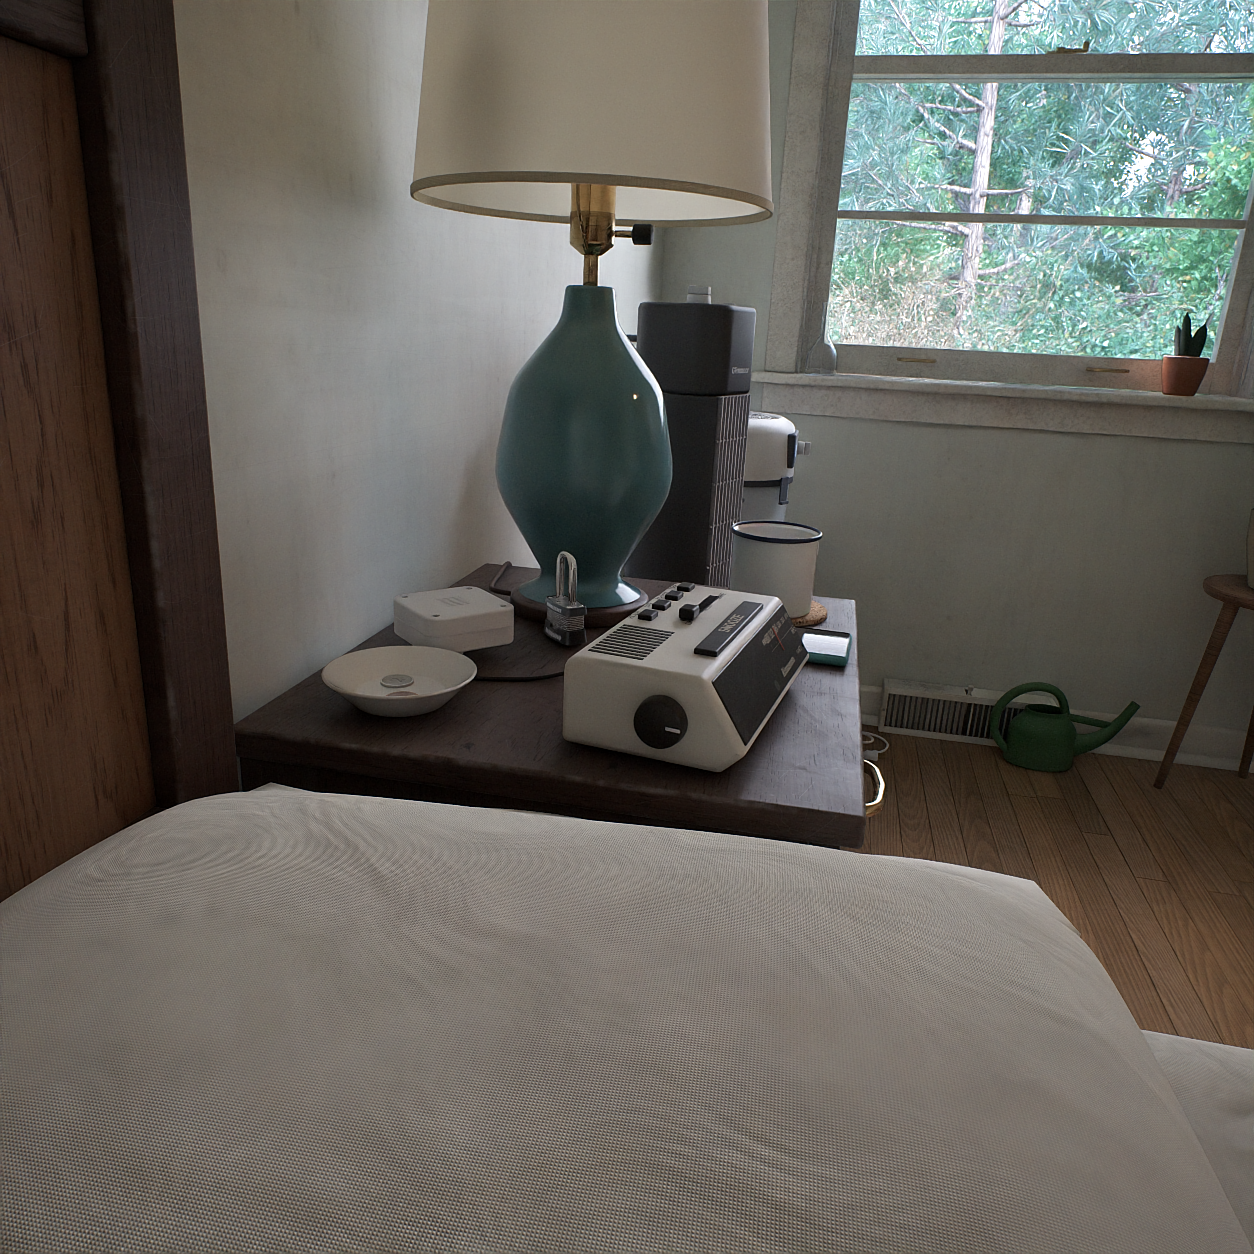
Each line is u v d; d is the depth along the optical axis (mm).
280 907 290
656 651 629
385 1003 248
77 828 481
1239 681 2123
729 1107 218
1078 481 2075
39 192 417
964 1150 212
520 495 854
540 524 863
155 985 250
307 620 797
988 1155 212
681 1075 226
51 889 308
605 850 341
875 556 2216
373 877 312
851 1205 197
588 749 636
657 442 858
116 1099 212
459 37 708
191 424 508
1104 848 1790
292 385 737
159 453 486
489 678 746
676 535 1373
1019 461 2089
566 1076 225
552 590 906
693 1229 190
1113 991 331
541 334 1330
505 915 290
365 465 867
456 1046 234
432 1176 199
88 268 448
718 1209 194
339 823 358
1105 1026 281
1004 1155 213
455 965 264
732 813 580
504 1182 198
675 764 620
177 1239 182
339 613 850
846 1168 205
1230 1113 403
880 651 2277
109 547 481
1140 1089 257
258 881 306
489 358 1144
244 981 253
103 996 246
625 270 1784
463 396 1077
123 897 296
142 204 456
